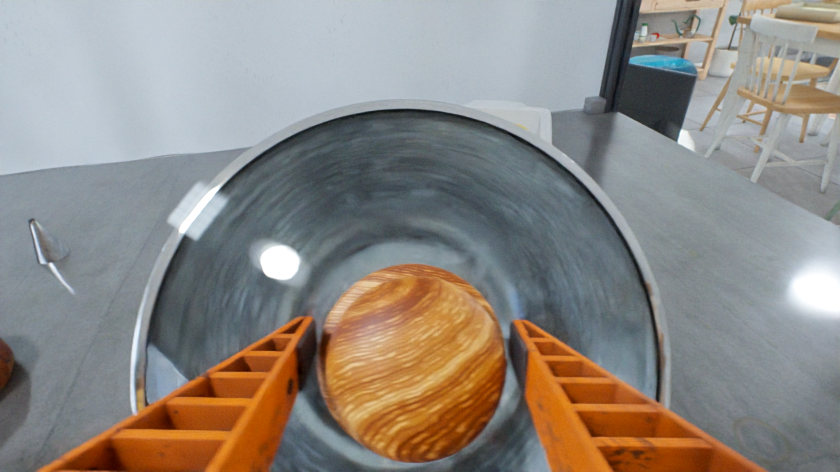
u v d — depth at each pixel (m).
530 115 0.675
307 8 0.690
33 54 0.645
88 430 0.325
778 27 1.988
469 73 0.799
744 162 2.601
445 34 0.755
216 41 0.683
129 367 0.373
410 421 0.111
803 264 0.455
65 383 0.362
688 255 0.475
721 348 0.368
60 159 0.729
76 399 0.348
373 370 0.112
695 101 3.554
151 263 0.497
